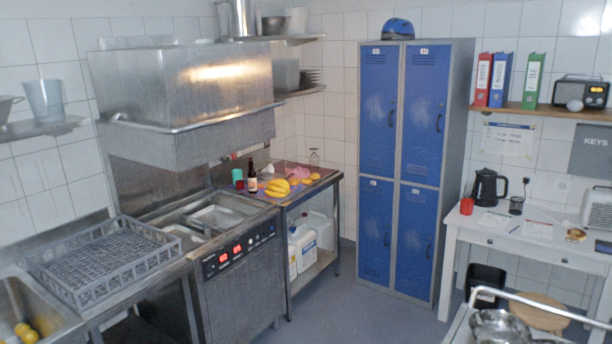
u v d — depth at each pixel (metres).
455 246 2.426
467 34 2.467
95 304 1.534
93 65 1.863
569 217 2.341
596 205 2.121
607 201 2.093
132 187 2.201
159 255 1.878
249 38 2.400
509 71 2.289
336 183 2.884
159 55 1.537
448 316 2.640
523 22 2.267
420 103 2.328
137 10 2.146
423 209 2.525
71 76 1.932
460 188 2.784
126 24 2.110
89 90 2.014
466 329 1.400
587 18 2.084
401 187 2.572
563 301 2.599
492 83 2.219
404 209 2.608
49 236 1.964
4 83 1.710
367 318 2.698
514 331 1.368
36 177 1.882
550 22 2.189
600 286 2.366
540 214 2.396
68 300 1.540
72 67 1.928
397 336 2.525
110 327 2.188
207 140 1.801
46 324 1.669
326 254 3.123
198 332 2.049
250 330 2.321
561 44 2.190
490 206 2.510
